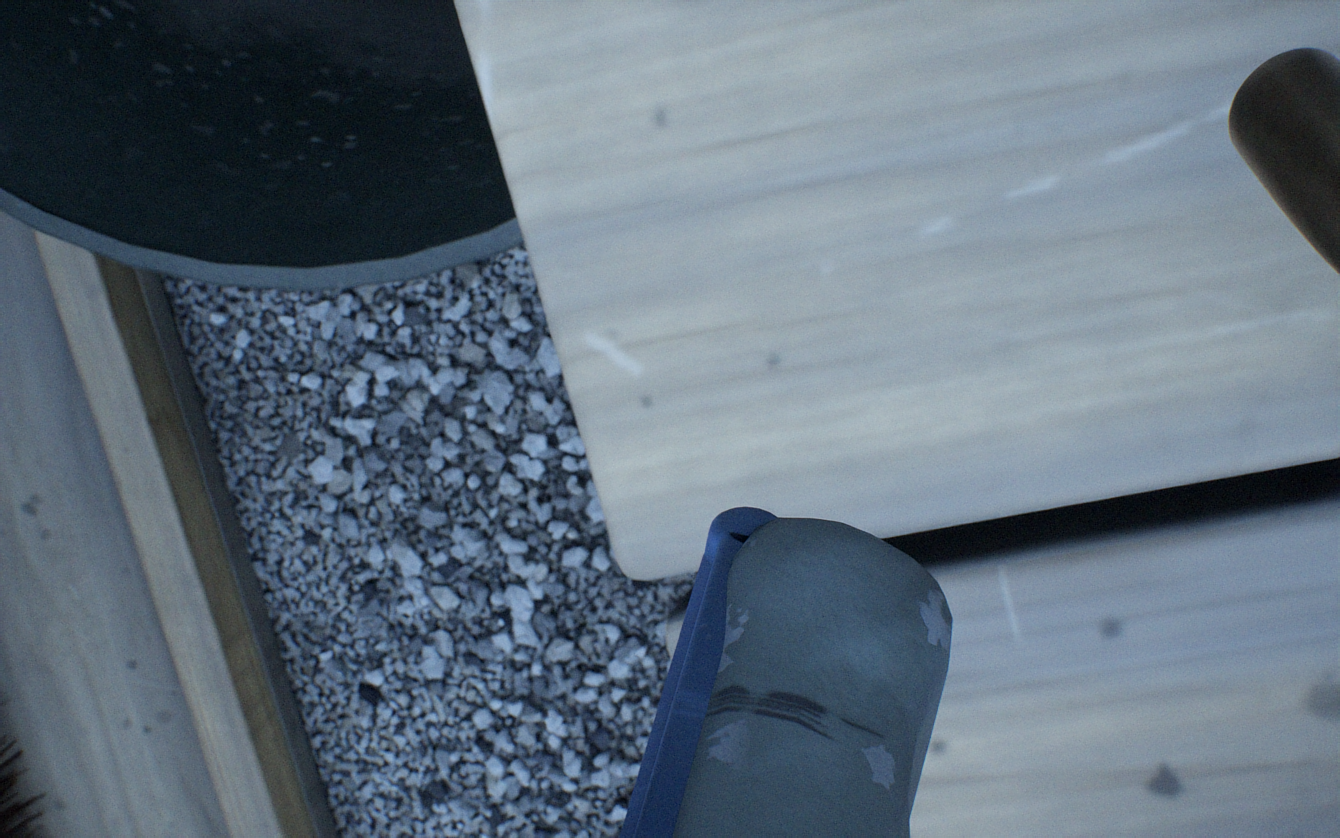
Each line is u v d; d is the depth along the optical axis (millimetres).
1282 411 350
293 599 1333
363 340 1286
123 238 961
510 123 368
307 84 1085
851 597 146
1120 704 367
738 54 356
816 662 142
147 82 1051
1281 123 223
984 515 366
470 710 1324
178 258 954
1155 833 370
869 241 359
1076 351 355
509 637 1305
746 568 147
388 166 1019
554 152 367
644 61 360
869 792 137
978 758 374
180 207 985
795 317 364
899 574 149
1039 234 352
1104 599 363
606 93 363
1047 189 350
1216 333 349
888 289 360
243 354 1305
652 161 364
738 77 357
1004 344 357
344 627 1330
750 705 138
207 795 1354
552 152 367
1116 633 364
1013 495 363
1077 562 363
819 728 138
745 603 145
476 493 1292
